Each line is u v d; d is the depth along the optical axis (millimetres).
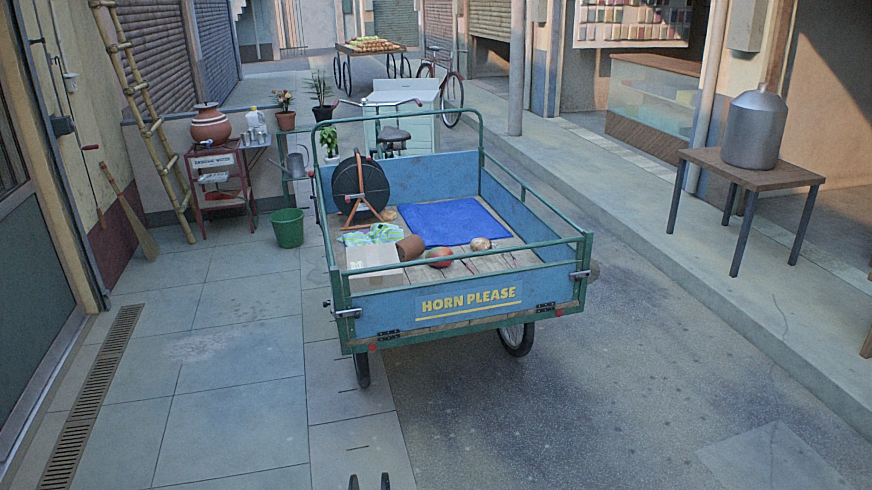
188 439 2132
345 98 9102
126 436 2140
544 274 1842
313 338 2775
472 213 2708
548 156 5128
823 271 2939
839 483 1764
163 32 5586
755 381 2322
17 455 2011
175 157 3888
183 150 3994
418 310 1775
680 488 1833
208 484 1922
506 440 2100
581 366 2497
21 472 1931
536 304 1895
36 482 1890
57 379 2476
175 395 2381
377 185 2535
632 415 2187
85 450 2059
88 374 2516
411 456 2042
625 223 3646
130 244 3738
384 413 2263
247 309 3048
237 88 10889
